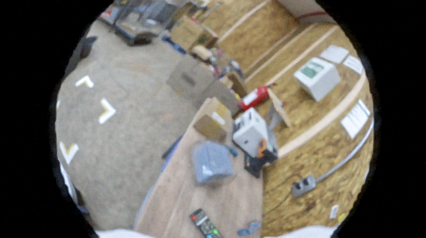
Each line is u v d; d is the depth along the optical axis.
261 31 3.139
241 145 0.717
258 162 0.656
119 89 1.199
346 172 0.323
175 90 1.903
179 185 0.381
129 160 0.933
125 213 0.649
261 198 0.608
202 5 2.928
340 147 0.431
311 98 0.842
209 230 0.321
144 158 1.046
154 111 1.418
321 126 0.606
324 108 0.671
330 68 0.602
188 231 0.297
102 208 0.525
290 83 1.257
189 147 0.501
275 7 2.506
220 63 2.176
